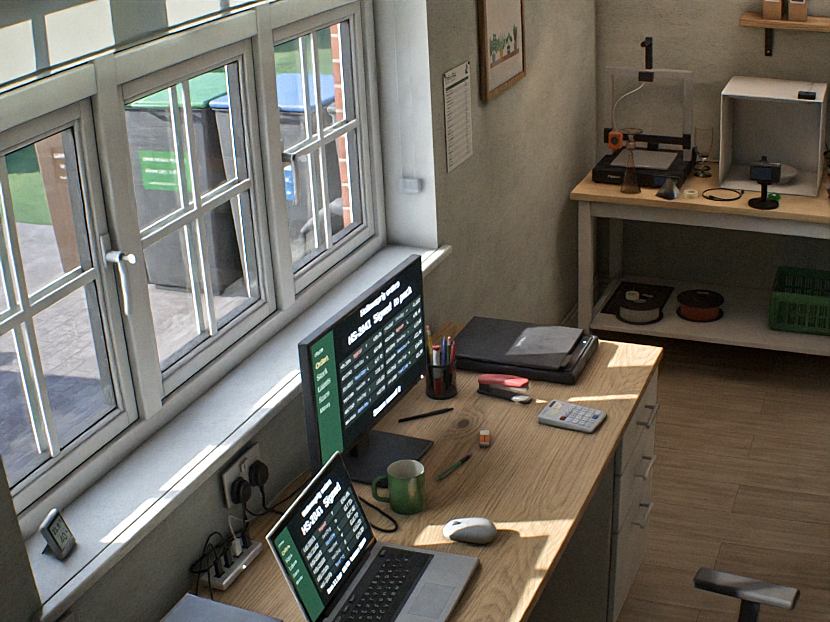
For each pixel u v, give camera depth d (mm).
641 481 3107
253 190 2675
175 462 2240
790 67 4478
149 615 2110
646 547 3349
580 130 4666
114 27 1973
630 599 3230
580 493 2452
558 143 4379
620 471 2814
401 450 2643
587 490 2461
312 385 2283
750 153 4611
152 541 2104
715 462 3914
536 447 2648
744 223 4181
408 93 3167
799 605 3121
